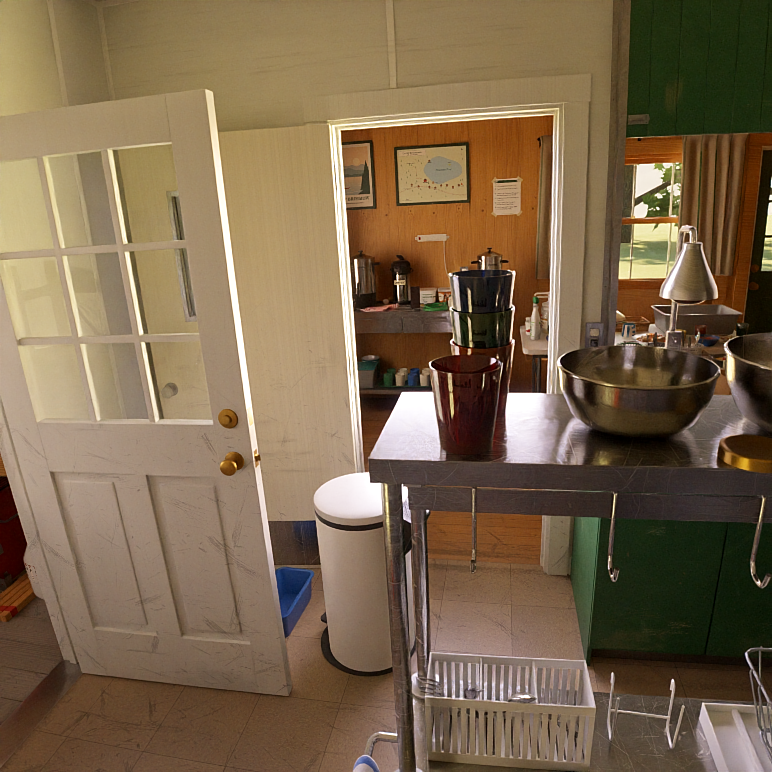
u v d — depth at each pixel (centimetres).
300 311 237.1
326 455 256.8
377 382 483.3
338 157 228.1
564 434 65.4
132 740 186.0
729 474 55.2
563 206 212.5
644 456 58.7
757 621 188.0
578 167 207.3
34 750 182.2
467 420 71.3
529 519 309.6
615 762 81.1
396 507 64.4
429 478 61.4
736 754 78.4
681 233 193.3
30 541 205.1
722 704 85.1
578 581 233.1
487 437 65.8
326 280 232.6
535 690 80.1
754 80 184.9
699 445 60.4
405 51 207.2
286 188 222.1
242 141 217.4
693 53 186.0
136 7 219.1
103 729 190.4
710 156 406.1
